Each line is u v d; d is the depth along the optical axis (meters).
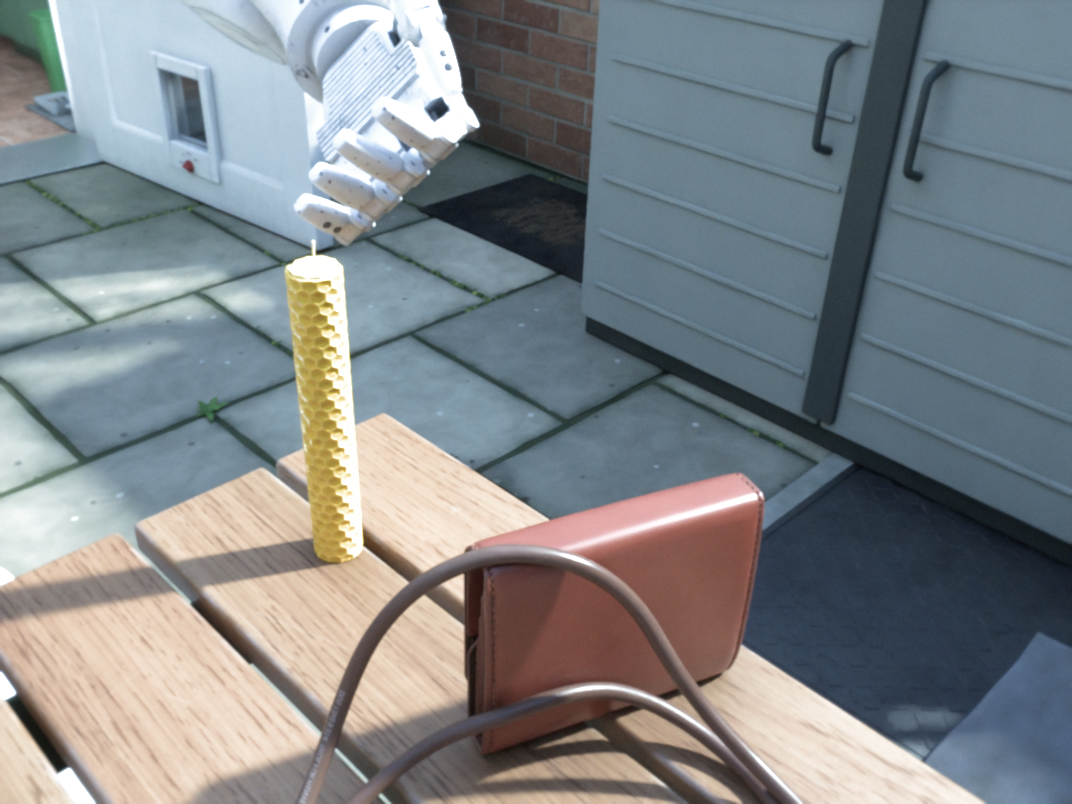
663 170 1.839
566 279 2.392
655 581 0.347
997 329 1.500
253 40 0.649
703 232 1.824
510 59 2.973
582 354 2.093
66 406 1.872
